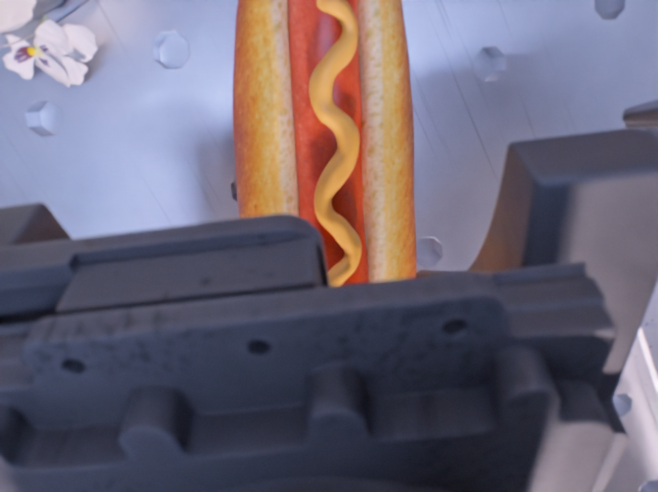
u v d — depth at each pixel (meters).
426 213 0.206
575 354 0.057
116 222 0.195
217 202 0.197
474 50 0.192
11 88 0.179
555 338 0.055
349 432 0.055
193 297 0.058
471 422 0.057
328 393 0.054
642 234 0.070
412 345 0.055
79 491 0.063
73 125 0.185
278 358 0.056
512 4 0.190
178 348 0.054
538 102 0.200
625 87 0.202
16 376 0.060
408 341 0.055
